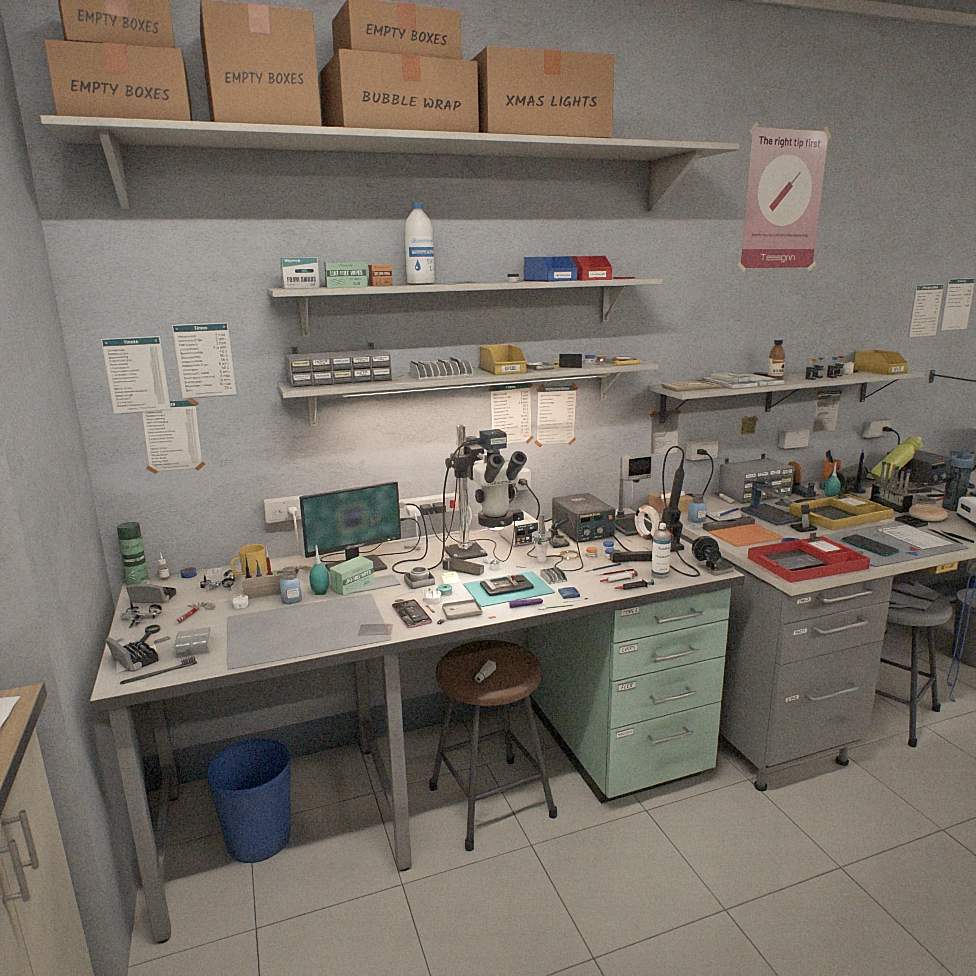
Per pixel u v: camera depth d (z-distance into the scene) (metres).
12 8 1.794
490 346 2.434
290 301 2.201
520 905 2.009
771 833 2.242
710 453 2.855
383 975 1.819
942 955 1.842
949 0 2.710
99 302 2.029
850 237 2.848
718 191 2.596
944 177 2.927
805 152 2.675
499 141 2.002
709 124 2.514
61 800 1.604
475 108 1.985
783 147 2.638
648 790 2.433
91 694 1.827
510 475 1.985
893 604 2.585
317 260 2.096
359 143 1.989
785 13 2.499
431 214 2.275
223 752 2.238
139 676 1.713
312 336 2.251
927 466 2.971
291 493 2.362
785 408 2.969
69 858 1.647
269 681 2.515
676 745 2.339
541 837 2.243
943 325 3.139
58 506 1.735
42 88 1.857
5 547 1.428
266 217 2.116
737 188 2.619
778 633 2.212
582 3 2.258
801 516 2.668
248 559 2.204
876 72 2.687
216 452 2.247
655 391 2.669
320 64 2.057
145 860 1.832
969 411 3.343
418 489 2.511
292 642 1.858
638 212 2.513
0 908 1.196
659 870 2.114
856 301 2.945
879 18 2.630
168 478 2.219
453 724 2.801
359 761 2.602
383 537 2.318
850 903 1.996
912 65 2.732
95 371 2.072
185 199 2.033
